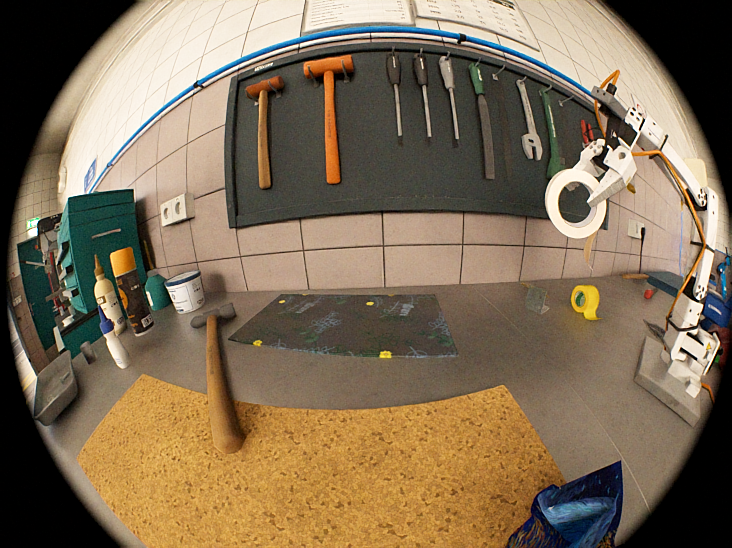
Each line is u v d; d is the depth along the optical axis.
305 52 0.287
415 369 0.231
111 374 0.135
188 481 0.069
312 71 0.291
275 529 0.059
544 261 0.478
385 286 0.520
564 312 0.299
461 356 0.243
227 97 0.342
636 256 0.428
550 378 0.170
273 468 0.109
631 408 0.069
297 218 0.469
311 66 0.280
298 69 0.317
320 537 0.060
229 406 0.147
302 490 0.095
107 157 0.323
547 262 0.478
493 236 0.465
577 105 0.270
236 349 0.269
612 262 0.455
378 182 0.423
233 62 0.269
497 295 0.409
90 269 0.214
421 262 0.496
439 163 0.401
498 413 0.148
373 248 0.489
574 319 0.268
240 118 0.360
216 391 0.156
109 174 0.363
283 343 0.284
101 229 0.247
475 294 0.424
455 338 0.282
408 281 0.514
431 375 0.218
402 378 0.218
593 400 0.114
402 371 0.229
